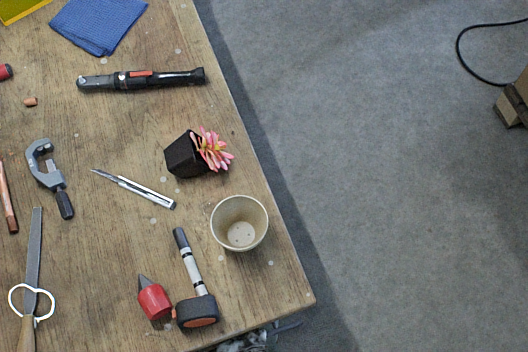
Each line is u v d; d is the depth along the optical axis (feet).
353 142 6.747
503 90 6.570
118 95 3.979
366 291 6.052
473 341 5.827
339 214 6.398
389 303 5.997
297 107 6.951
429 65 7.145
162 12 4.255
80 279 3.472
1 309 3.411
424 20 7.418
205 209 3.631
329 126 6.838
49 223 3.618
